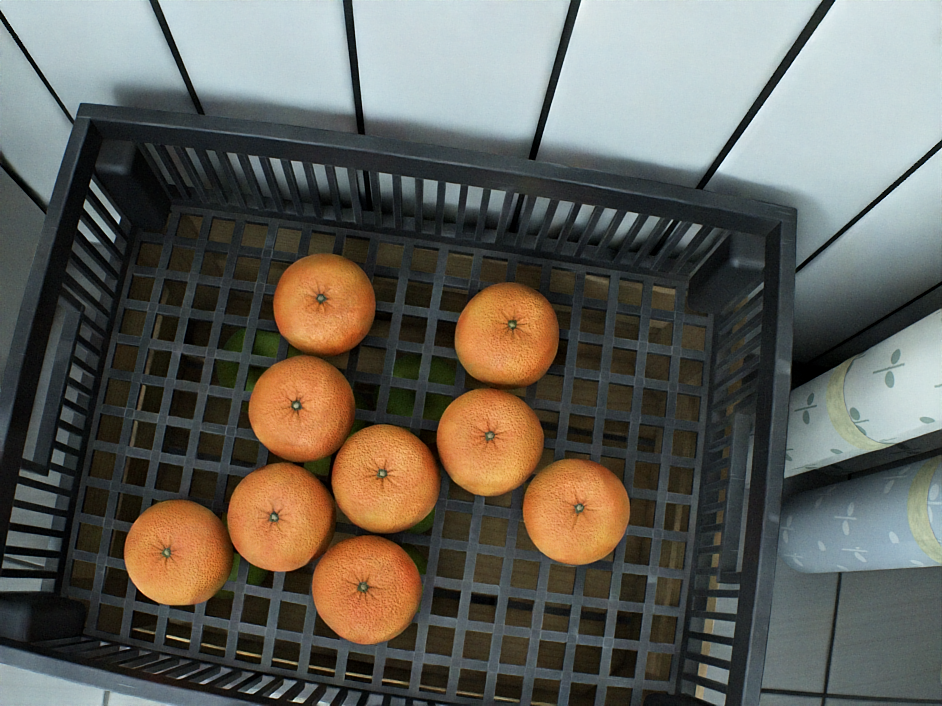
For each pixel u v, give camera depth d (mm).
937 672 743
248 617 718
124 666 442
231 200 578
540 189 492
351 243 610
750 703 418
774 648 744
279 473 509
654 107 439
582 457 764
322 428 515
